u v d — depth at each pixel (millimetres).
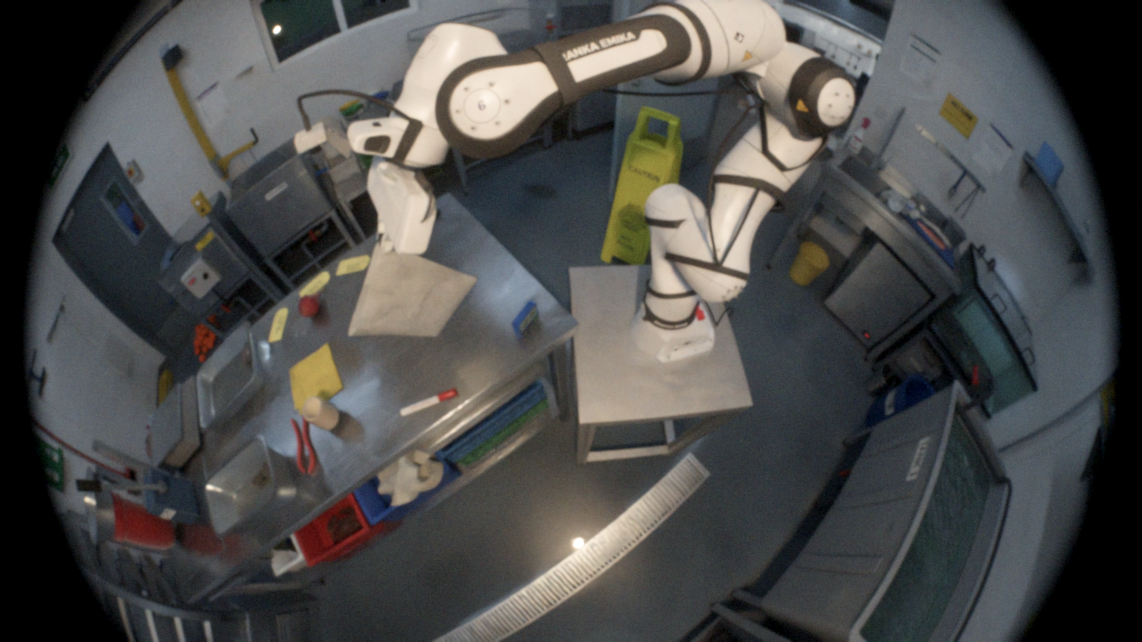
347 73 1578
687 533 1275
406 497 998
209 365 654
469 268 864
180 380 1572
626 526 1373
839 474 1213
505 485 1403
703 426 987
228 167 1348
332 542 1029
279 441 609
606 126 3003
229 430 605
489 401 744
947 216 1082
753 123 3304
